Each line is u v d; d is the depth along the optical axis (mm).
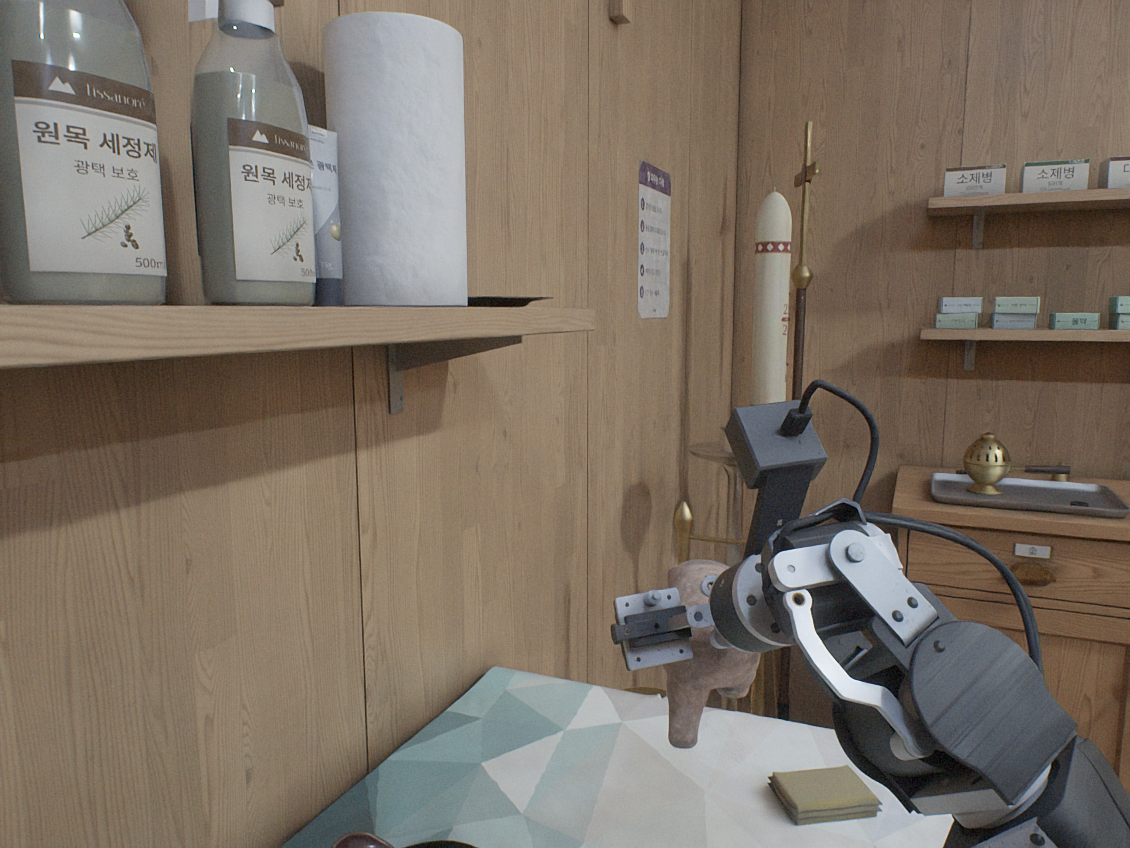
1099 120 1937
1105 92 1925
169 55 583
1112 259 1962
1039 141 1991
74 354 342
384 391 839
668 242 1721
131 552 577
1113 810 366
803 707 2409
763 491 446
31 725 517
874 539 401
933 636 372
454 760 847
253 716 694
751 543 475
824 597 396
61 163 402
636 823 744
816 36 2161
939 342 2137
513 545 1130
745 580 468
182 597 620
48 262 403
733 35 2159
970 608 1714
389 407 847
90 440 544
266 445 691
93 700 556
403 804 774
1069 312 2011
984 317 2087
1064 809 342
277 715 721
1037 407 2065
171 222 592
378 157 641
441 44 649
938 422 2162
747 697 2475
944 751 387
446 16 906
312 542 751
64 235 406
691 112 1830
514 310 707
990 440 1829
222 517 651
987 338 1913
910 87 2088
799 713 2416
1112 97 1921
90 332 348
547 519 1230
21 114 391
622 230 1461
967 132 2050
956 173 1947
